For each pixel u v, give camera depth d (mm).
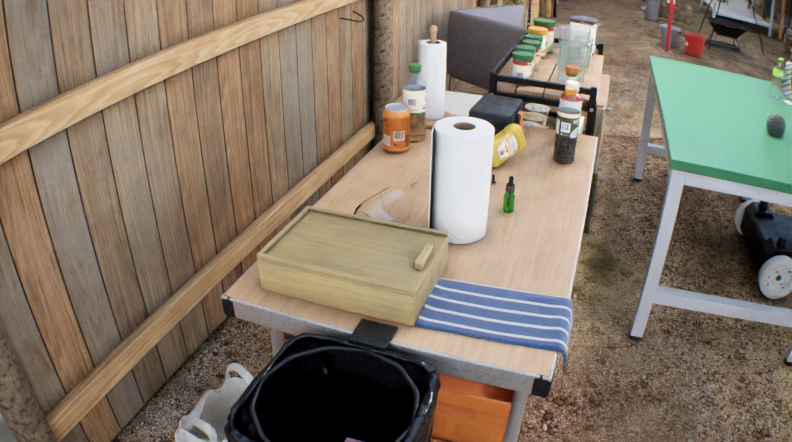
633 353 1953
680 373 1842
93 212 1416
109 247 1494
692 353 1925
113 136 1437
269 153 2210
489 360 892
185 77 1666
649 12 7898
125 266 1568
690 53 6061
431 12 3721
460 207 1143
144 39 1465
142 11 1430
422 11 3551
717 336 1992
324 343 971
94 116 1357
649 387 1800
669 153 1730
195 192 1825
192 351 1943
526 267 1110
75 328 1404
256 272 1103
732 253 2490
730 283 2283
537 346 914
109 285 1514
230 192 2013
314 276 994
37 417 1174
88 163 1369
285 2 2091
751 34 8113
